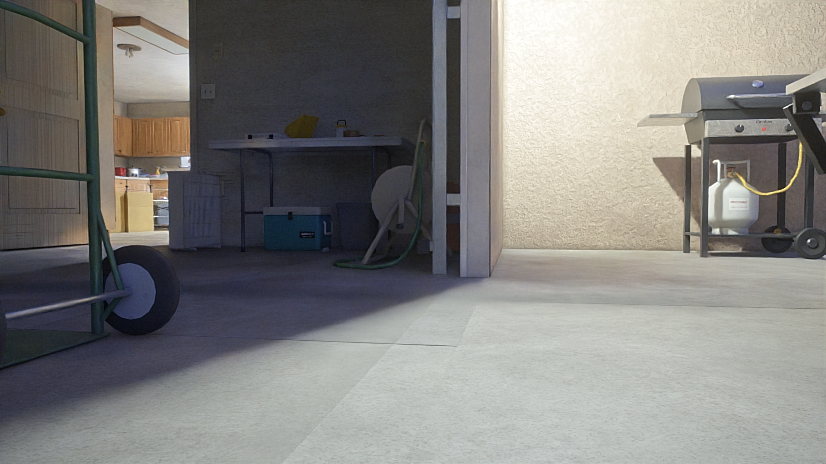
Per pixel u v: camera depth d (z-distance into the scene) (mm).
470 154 2441
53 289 2073
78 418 787
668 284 2215
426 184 2932
